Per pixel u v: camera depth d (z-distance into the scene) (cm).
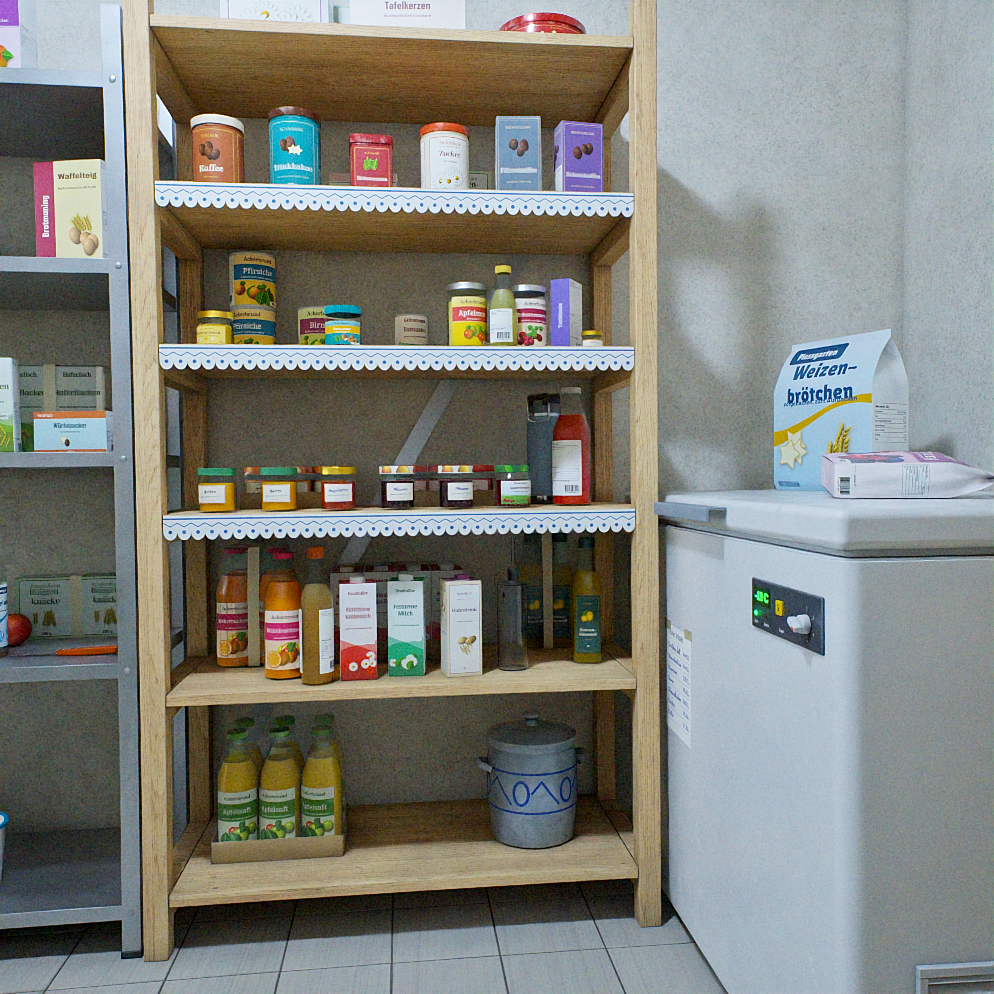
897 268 223.6
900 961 110.0
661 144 216.4
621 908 185.2
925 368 214.9
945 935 110.5
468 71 182.3
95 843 197.3
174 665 206.7
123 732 167.7
